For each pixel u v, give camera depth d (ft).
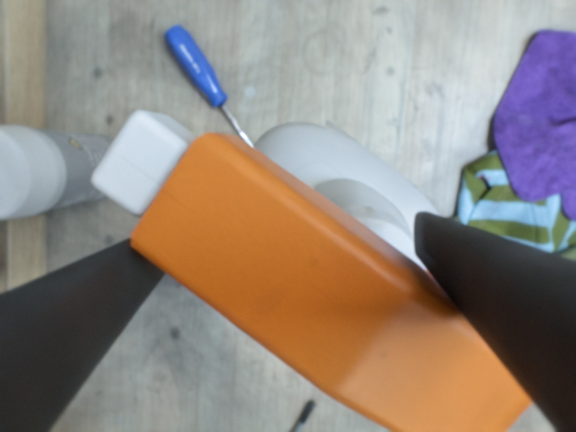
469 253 0.236
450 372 0.266
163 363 1.822
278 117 1.687
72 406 1.850
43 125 1.675
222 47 1.654
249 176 0.254
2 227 1.518
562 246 1.732
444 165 1.705
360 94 1.673
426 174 1.711
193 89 1.675
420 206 0.635
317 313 0.256
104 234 1.752
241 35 1.648
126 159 0.265
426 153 1.700
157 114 0.282
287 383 1.829
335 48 1.652
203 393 1.838
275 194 0.253
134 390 1.838
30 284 0.211
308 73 1.664
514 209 1.668
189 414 1.850
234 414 1.849
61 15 1.644
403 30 1.641
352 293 0.253
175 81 1.672
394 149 1.699
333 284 0.253
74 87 1.678
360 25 1.640
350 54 1.654
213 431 1.860
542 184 1.645
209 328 1.800
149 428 1.860
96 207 1.738
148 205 0.270
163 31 1.649
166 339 1.808
